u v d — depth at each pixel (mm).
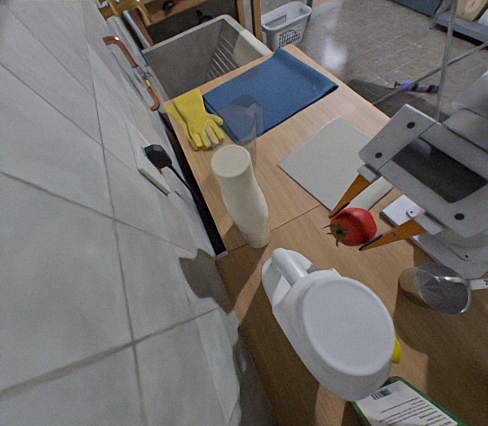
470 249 350
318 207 448
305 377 325
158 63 1092
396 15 2190
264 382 331
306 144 525
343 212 272
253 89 657
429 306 304
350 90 589
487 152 151
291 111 585
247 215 263
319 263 396
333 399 308
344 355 112
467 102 148
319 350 115
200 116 620
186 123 643
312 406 309
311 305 125
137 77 541
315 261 399
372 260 383
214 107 648
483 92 140
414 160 176
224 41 1075
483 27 1740
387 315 116
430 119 171
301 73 641
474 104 143
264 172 513
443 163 164
